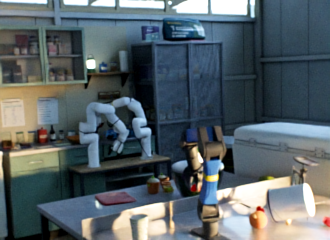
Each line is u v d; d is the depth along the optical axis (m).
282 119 6.267
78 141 4.794
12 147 4.639
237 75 6.463
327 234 1.975
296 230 2.033
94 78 5.320
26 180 4.479
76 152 4.713
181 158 5.511
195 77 5.430
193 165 2.162
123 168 4.627
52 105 5.096
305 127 2.953
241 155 3.088
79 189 4.761
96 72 5.326
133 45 5.474
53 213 2.414
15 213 4.453
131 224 1.927
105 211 2.408
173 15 5.803
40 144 4.831
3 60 4.728
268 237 1.963
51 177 4.602
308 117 5.975
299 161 2.136
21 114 4.935
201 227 2.081
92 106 4.535
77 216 2.346
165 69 5.535
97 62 5.323
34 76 4.744
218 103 5.633
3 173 4.630
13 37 4.549
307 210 2.029
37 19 5.007
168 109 5.276
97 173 4.496
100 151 4.846
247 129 3.060
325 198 2.490
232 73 6.415
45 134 4.933
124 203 2.537
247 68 6.544
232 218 2.220
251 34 6.531
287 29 6.116
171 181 2.981
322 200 2.456
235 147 3.126
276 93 6.380
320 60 5.735
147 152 4.868
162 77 5.204
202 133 1.891
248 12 6.413
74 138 5.034
